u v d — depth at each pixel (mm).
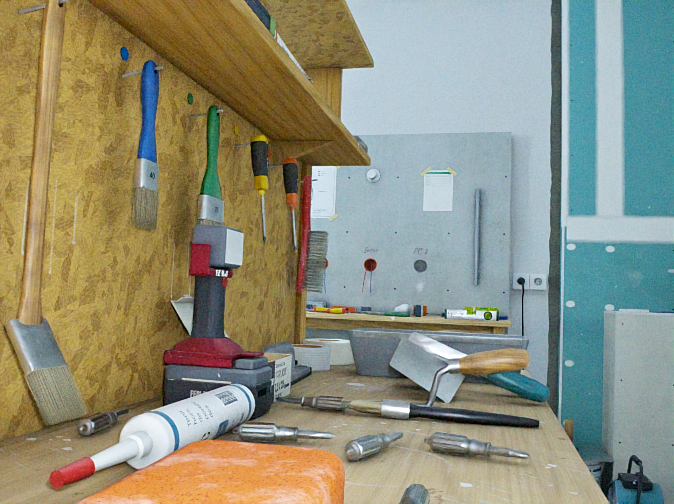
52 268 669
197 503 279
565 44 3027
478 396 1018
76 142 704
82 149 715
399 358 982
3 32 589
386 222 3171
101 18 742
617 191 2915
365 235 3193
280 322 1431
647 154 2896
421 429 742
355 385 1095
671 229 2844
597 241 2921
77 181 708
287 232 1468
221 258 780
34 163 579
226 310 1130
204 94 1022
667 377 2548
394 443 665
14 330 551
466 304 3042
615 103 2948
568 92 3006
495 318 2608
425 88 3244
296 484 314
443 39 3241
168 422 535
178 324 953
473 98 3179
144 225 760
